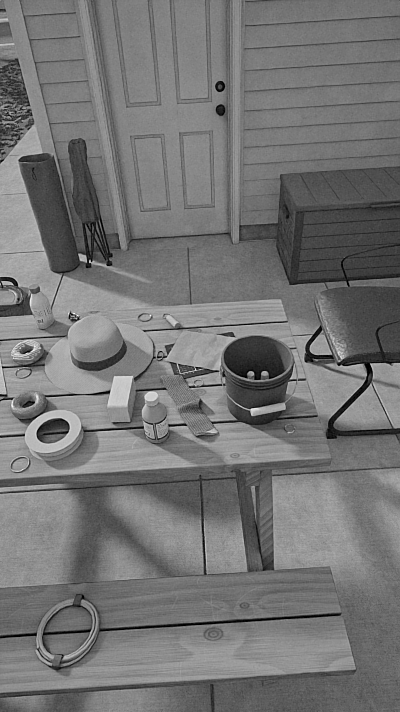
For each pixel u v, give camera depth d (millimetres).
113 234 3591
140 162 3367
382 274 3132
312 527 1820
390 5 2716
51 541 1829
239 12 2686
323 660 1103
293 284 3149
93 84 2891
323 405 2305
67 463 1207
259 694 1418
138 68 2986
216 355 1497
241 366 1339
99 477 1192
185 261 3469
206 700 1413
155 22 2832
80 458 1217
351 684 1426
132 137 3263
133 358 1493
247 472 1228
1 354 1563
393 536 1776
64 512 1924
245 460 1186
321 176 3118
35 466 1204
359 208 2820
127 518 1889
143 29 2854
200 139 3283
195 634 1159
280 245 3386
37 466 1204
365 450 2086
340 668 1089
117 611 1209
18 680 1102
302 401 1332
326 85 2970
